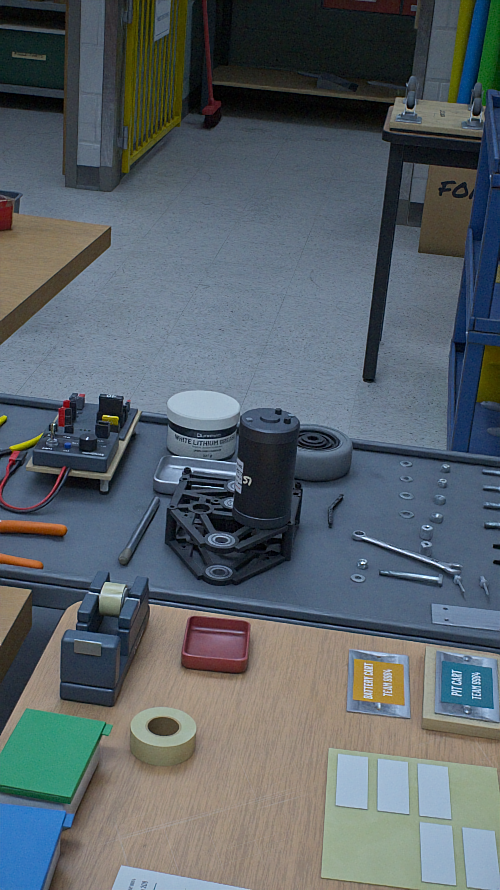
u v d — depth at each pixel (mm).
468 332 2910
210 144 6869
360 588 1437
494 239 2825
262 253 5166
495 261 2843
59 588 1394
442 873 1010
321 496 1630
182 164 6415
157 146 6729
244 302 4612
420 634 1355
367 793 1087
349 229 5582
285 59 8009
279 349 4219
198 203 5775
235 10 7938
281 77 7763
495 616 1403
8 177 5926
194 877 988
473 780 1115
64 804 1011
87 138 5759
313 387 3950
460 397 2974
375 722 1179
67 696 1169
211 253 5113
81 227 2618
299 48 7972
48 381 3833
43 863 937
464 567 1497
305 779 1100
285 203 5892
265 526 1443
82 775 1032
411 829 1053
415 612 1401
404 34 7859
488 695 1205
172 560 1460
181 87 6823
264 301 4639
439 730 1174
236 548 1405
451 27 5377
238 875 993
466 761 1139
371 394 3936
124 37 5704
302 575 1453
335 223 5652
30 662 1766
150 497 1593
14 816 979
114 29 5555
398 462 1737
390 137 3702
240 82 7502
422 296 4830
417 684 1237
